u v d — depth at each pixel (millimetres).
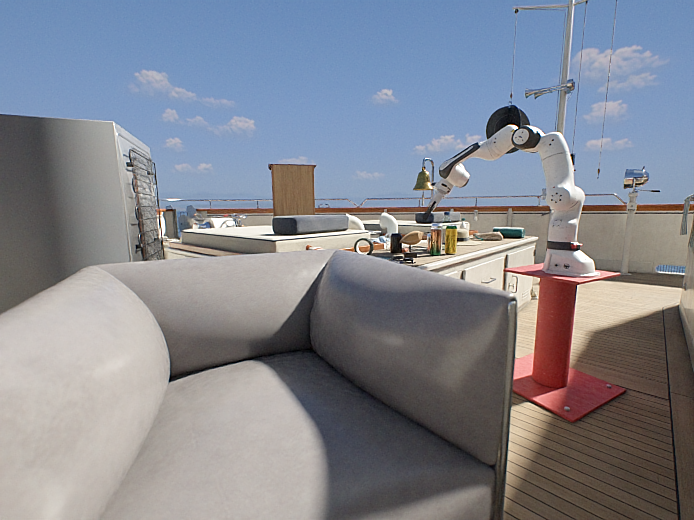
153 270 814
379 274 744
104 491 412
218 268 866
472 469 535
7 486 296
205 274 841
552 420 1327
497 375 509
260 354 852
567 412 1355
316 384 684
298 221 1691
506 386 518
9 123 1033
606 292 3299
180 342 768
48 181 1086
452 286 580
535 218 4711
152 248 1429
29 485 315
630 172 3955
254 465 477
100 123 1110
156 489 448
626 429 1269
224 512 420
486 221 4948
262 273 891
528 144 1479
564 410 1369
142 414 512
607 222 4352
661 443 1193
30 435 323
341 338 725
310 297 926
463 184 1822
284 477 465
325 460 494
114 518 422
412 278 666
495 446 533
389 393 629
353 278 790
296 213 3515
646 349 1977
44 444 335
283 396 625
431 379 561
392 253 1834
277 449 503
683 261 4016
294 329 880
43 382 357
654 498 968
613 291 3335
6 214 1062
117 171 1145
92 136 1108
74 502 361
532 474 1060
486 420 525
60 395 370
